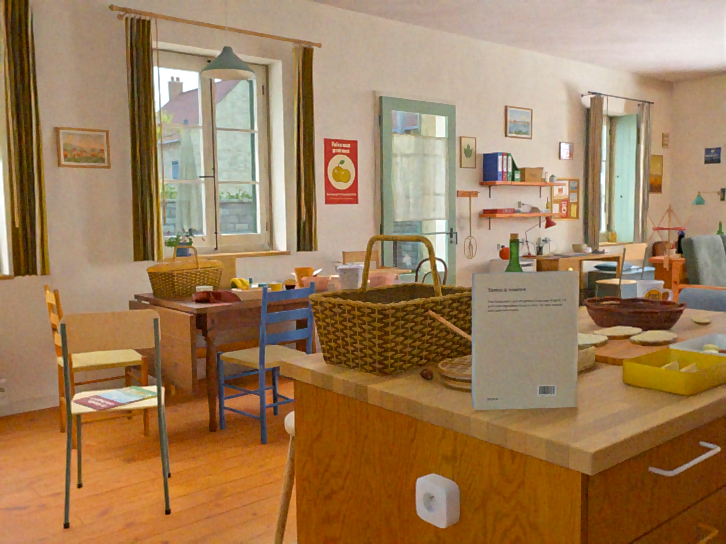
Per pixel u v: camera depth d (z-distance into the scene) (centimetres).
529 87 762.0
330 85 586.6
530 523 117.3
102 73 464.1
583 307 260.0
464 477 128.5
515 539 120.1
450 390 143.7
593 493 111.5
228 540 267.1
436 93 669.3
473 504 127.2
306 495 170.5
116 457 359.7
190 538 269.4
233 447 371.7
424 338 162.9
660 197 967.0
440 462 133.1
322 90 581.5
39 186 430.2
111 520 286.4
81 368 372.9
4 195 430.5
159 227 480.8
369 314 154.6
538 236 790.3
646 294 234.8
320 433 164.0
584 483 109.6
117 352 406.0
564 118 808.1
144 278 491.6
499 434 120.9
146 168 476.6
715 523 142.6
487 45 712.7
